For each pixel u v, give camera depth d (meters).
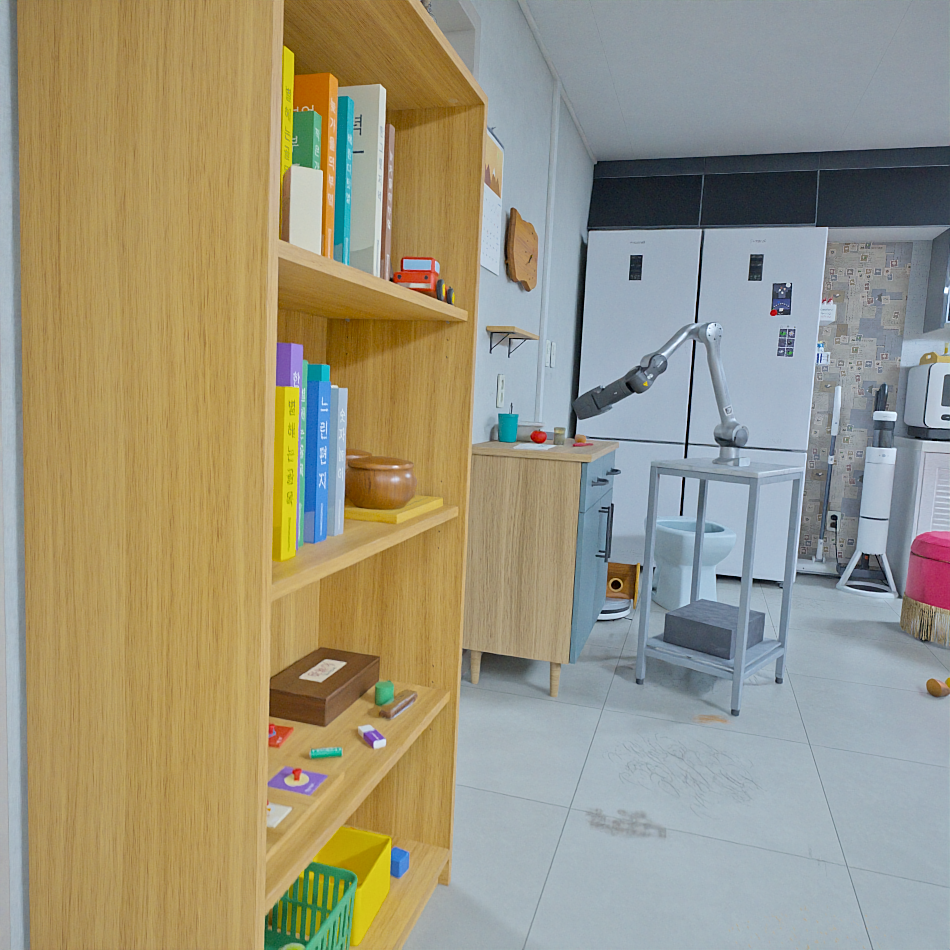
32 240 0.800
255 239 0.721
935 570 3.128
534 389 3.350
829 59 2.982
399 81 1.243
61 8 0.764
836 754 2.117
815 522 4.531
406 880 1.368
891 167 3.958
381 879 1.285
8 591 0.841
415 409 1.411
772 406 3.912
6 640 0.843
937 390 3.846
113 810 0.833
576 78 3.275
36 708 0.854
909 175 3.927
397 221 1.391
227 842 0.791
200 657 0.781
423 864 1.416
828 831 1.730
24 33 0.781
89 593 0.817
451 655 1.432
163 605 0.789
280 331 1.296
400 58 1.156
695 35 2.839
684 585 3.412
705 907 1.450
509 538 2.382
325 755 1.149
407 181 1.378
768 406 3.918
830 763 2.062
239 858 0.788
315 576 0.886
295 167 0.863
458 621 1.422
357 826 1.525
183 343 0.755
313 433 0.996
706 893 1.491
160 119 0.741
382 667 1.478
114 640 0.813
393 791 1.494
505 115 2.583
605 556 2.630
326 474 1.026
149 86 0.741
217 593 0.768
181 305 0.752
